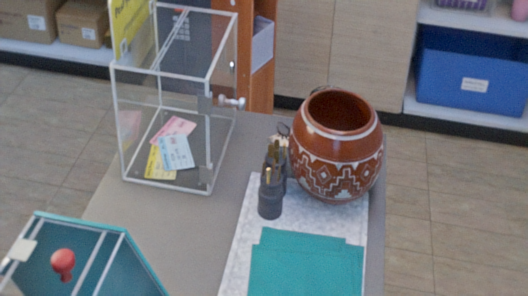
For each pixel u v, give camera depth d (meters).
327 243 0.962
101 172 2.510
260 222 0.992
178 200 1.028
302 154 0.967
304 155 0.964
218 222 0.994
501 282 2.172
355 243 0.968
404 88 2.688
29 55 3.034
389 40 2.567
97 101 2.886
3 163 2.523
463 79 2.676
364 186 0.977
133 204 1.016
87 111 2.823
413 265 2.212
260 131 1.184
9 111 2.794
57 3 3.030
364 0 2.500
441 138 2.797
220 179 1.073
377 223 1.010
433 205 2.457
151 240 0.958
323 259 0.933
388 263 2.213
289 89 2.778
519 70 2.605
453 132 2.804
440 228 2.360
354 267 0.927
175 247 0.949
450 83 2.698
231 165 1.103
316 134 0.948
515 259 2.258
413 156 2.688
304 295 0.880
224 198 1.038
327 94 1.037
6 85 2.950
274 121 1.211
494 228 2.375
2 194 2.386
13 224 2.269
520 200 2.504
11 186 2.422
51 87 2.956
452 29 2.942
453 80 2.688
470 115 2.726
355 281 0.907
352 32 2.580
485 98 2.704
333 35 2.603
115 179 1.060
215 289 0.892
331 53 2.648
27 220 2.288
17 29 2.993
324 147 0.942
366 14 2.528
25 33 2.997
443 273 2.190
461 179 2.586
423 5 2.615
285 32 2.639
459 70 2.658
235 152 1.132
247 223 0.989
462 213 2.430
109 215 0.994
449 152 2.722
